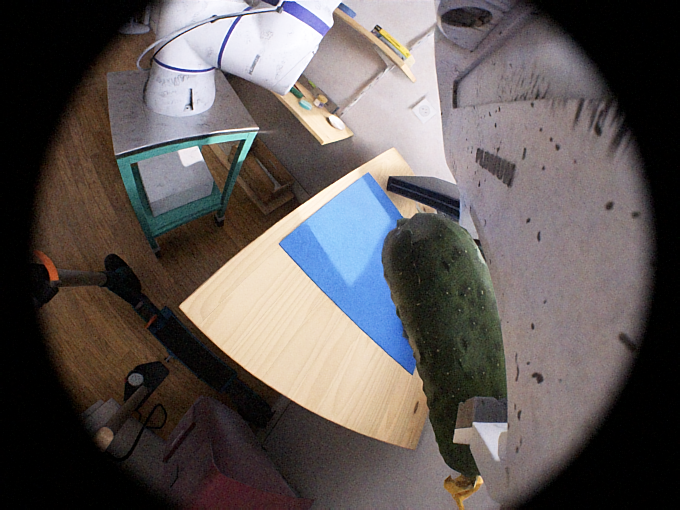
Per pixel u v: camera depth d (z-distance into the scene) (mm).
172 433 302
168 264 653
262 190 1016
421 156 795
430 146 747
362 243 374
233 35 186
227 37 185
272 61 252
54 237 275
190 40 164
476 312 59
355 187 431
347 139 902
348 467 314
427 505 151
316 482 300
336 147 956
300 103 654
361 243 372
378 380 280
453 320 61
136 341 453
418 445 285
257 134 1107
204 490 113
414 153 802
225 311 183
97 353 318
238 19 167
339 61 650
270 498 151
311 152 1037
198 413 367
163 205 500
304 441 462
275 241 257
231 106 409
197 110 321
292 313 236
